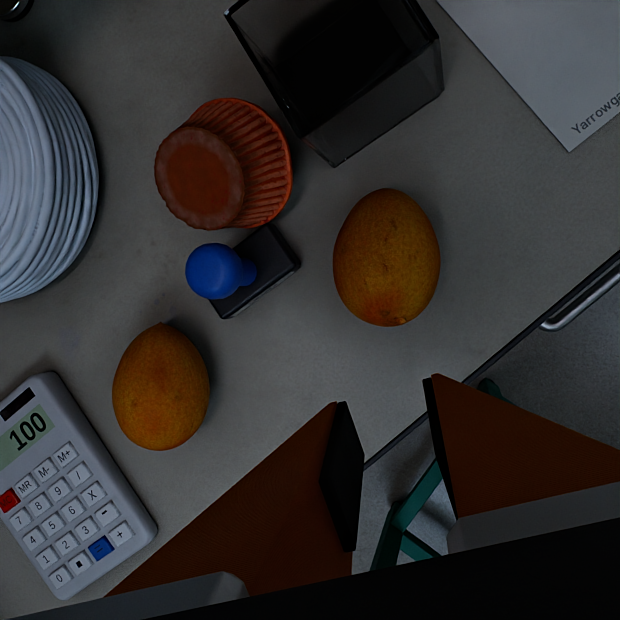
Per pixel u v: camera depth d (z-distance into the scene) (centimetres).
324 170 34.4
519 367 117.7
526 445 6.3
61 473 39.0
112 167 38.3
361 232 28.6
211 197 29.3
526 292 31.8
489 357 32.6
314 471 8.3
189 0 36.1
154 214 37.7
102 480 38.3
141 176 37.7
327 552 7.8
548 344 115.9
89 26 38.1
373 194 30.1
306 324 35.4
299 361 35.6
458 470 6.3
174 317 37.7
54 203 34.2
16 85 33.7
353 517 9.0
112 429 39.6
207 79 36.1
